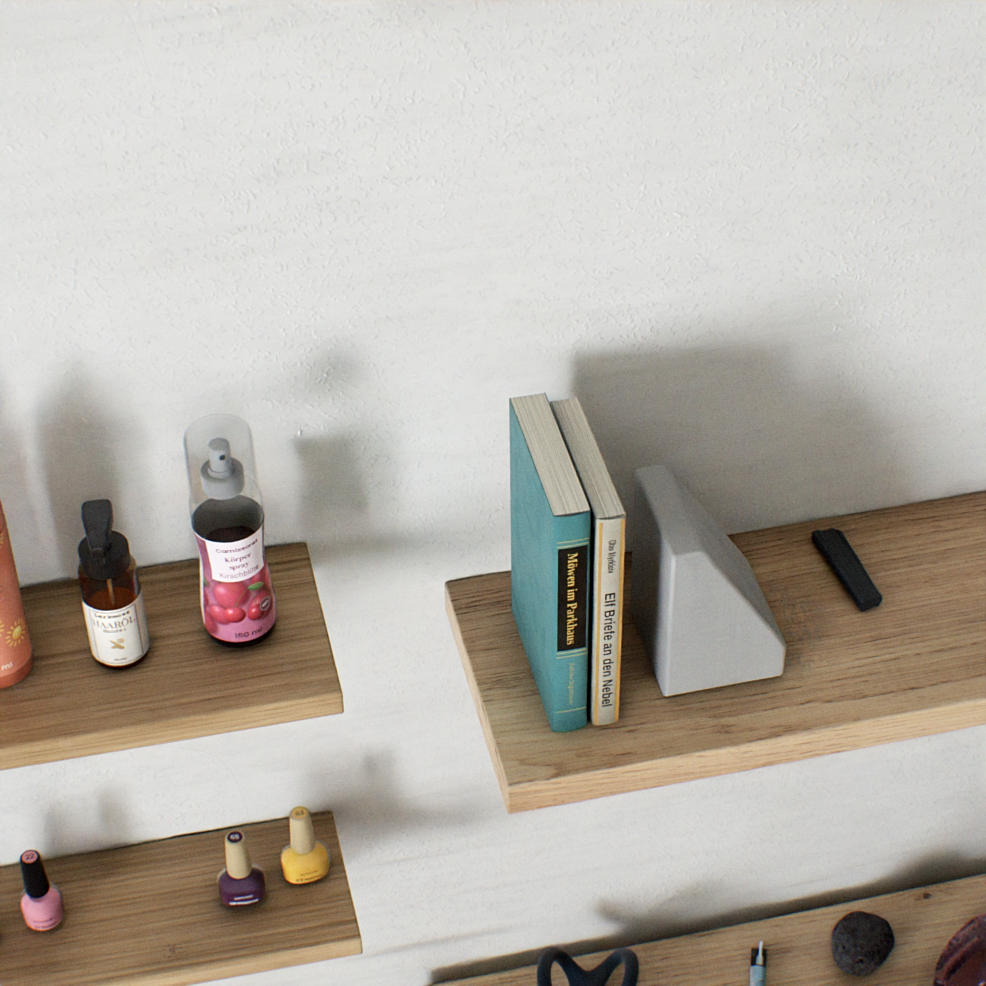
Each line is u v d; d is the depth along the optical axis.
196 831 1.690
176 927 1.619
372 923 1.809
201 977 1.599
